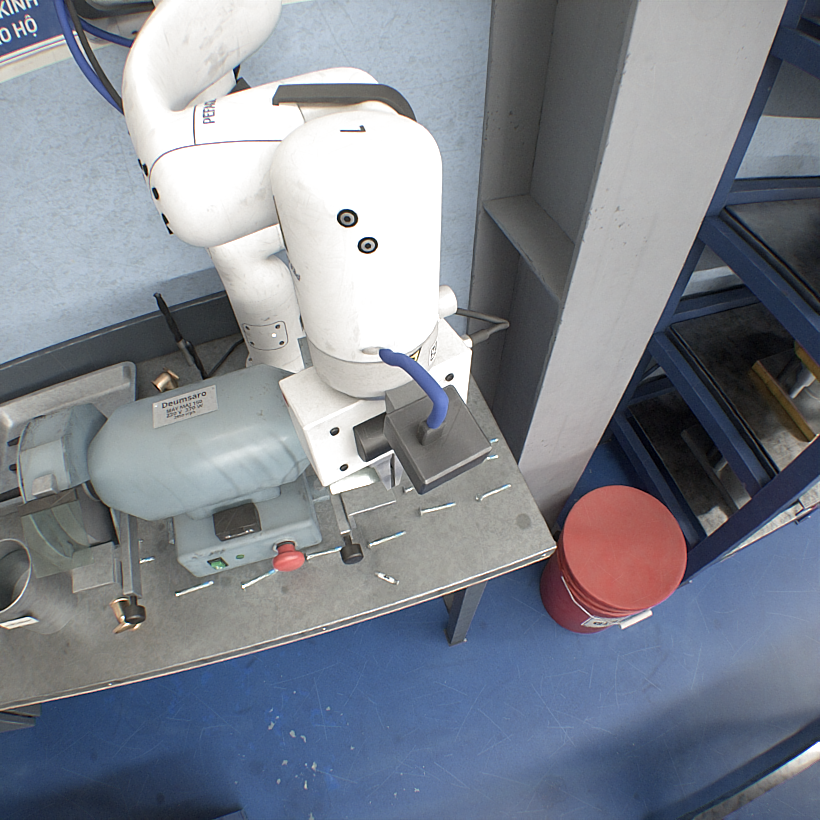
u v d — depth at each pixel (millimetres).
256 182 222
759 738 1128
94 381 770
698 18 360
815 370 943
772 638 1281
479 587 884
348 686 1262
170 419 477
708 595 1370
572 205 715
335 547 643
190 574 625
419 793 1109
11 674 535
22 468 433
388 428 263
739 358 1149
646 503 1157
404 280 218
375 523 667
